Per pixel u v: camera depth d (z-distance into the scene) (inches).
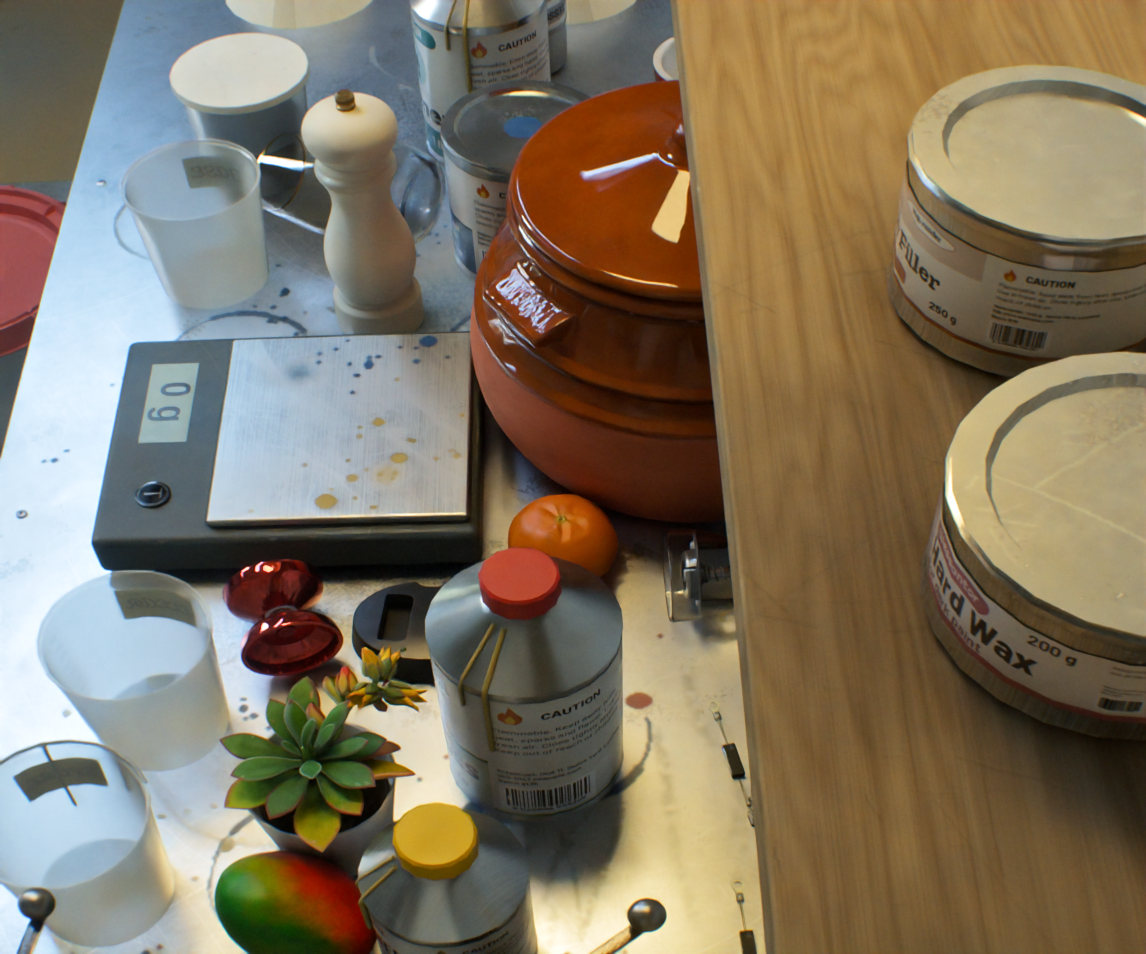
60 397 48.49
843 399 20.49
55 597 43.98
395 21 59.62
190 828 39.60
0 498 46.16
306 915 35.17
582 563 42.41
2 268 89.58
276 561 41.70
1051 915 16.17
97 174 54.77
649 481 42.10
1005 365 20.45
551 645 34.75
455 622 35.32
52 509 45.86
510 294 40.96
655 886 38.38
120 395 46.32
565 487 44.77
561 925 37.82
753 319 21.38
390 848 33.67
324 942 35.27
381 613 42.22
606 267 38.78
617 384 40.45
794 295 21.64
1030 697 17.32
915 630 18.34
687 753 40.57
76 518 45.64
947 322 20.42
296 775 36.55
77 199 54.01
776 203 22.76
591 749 37.47
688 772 40.24
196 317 50.38
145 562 43.69
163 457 44.78
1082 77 20.42
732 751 40.31
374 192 45.19
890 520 19.31
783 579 18.83
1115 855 16.55
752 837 39.09
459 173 47.56
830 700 17.82
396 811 39.78
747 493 19.61
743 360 20.94
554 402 41.52
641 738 40.87
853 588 18.72
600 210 39.72
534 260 40.00
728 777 40.12
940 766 17.27
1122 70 24.51
